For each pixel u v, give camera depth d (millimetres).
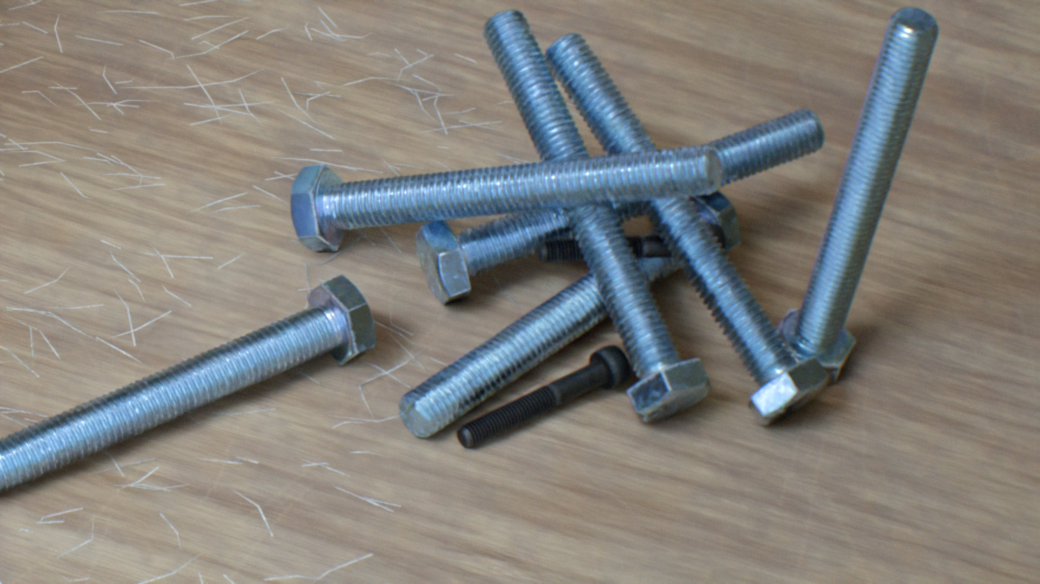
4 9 614
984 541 507
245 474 514
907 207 578
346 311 525
